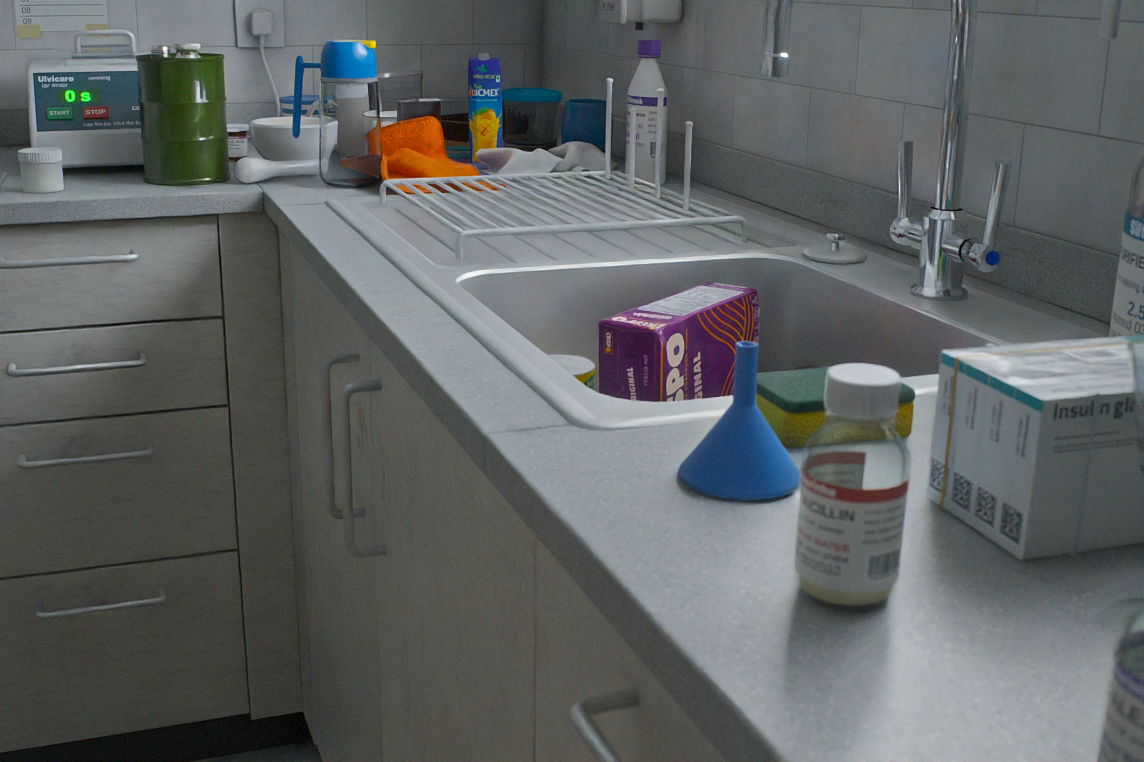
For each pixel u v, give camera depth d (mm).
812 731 518
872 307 1256
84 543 1848
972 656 578
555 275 1334
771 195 1699
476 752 1027
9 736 1888
